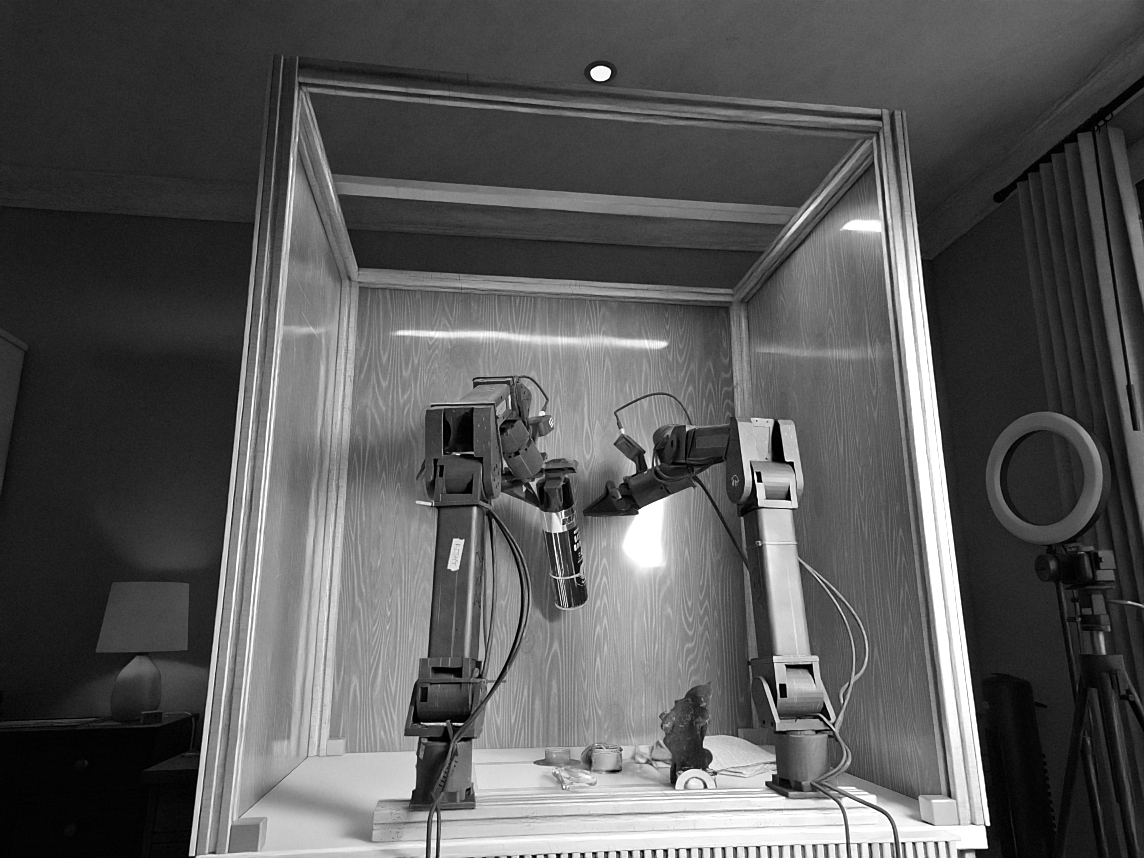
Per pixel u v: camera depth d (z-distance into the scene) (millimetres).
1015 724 2336
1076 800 2439
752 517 1034
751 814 894
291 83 1005
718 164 2758
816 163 2758
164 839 1854
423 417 1579
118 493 2664
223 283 2873
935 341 3170
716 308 1725
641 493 1349
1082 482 2250
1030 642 2636
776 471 1040
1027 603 2653
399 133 2582
